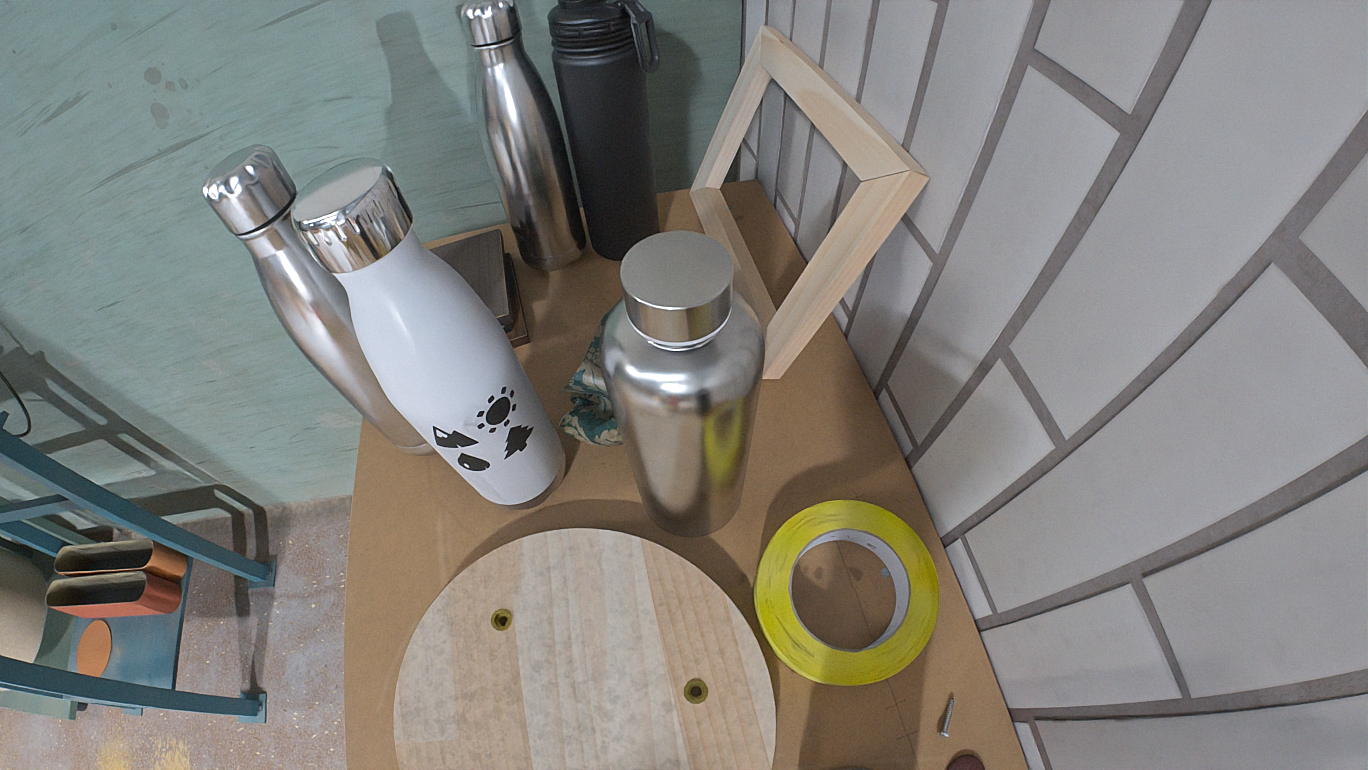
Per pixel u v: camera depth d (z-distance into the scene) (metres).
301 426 0.875
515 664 0.271
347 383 0.277
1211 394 0.124
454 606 0.292
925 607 0.277
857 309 0.406
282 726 0.802
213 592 0.969
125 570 0.687
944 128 0.240
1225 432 0.120
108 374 0.610
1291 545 0.095
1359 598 0.070
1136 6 0.114
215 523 1.078
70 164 0.353
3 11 0.202
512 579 0.303
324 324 0.241
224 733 0.770
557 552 0.314
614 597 0.296
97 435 0.711
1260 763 0.092
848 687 0.273
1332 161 0.071
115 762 0.665
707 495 0.270
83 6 0.250
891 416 0.381
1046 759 0.218
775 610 0.283
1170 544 0.146
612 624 0.286
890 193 0.272
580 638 0.281
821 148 0.398
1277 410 0.100
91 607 0.638
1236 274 0.109
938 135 0.247
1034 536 0.229
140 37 0.303
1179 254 0.129
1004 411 0.244
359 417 0.899
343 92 0.442
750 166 0.598
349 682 0.273
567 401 0.403
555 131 0.382
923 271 0.297
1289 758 0.082
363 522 0.342
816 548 0.327
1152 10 0.109
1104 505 0.180
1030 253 0.204
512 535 0.338
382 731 0.256
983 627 0.285
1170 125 0.118
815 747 0.253
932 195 0.268
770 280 0.474
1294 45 0.070
